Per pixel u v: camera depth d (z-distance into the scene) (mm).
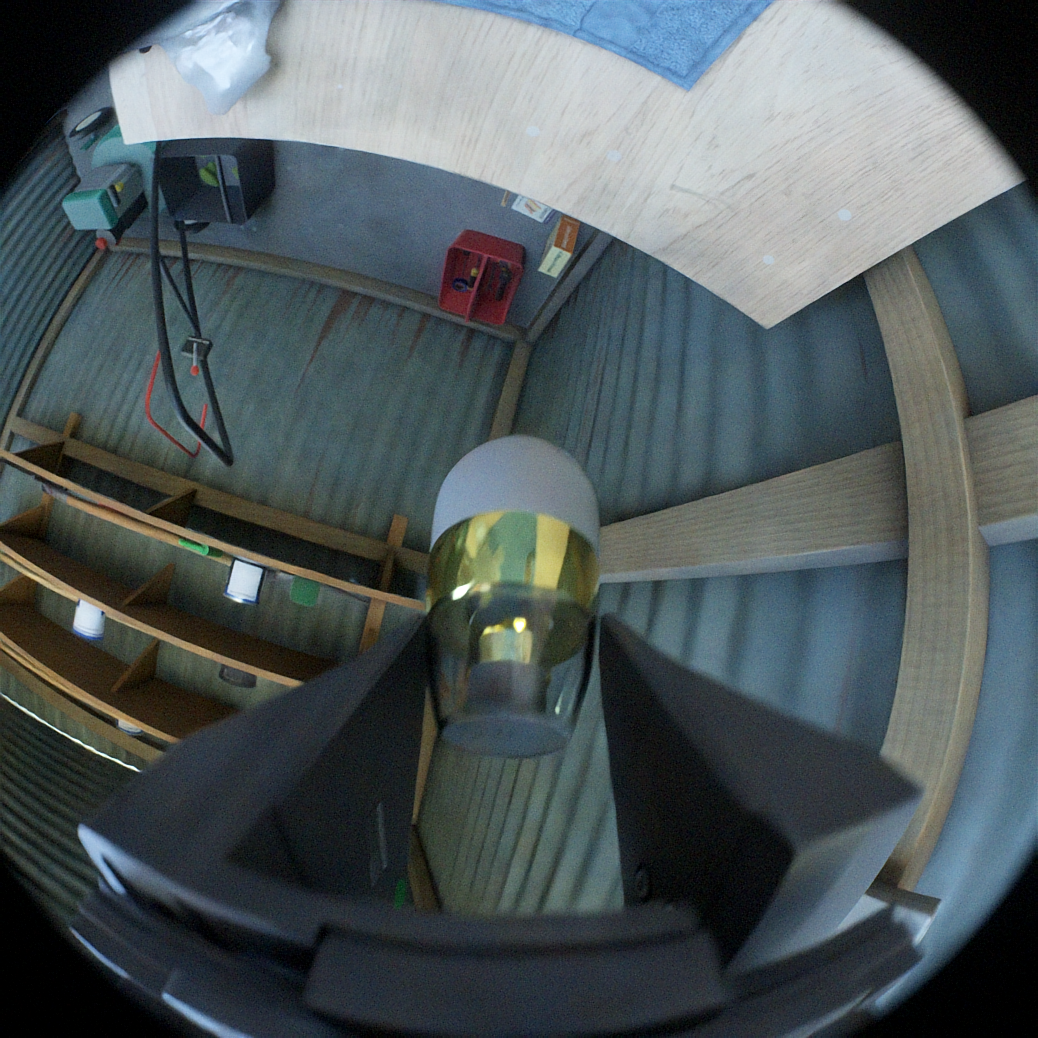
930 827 108
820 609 296
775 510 318
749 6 66
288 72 141
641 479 668
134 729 857
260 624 1312
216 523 1298
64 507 1059
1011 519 121
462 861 846
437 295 1617
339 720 52
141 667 992
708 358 564
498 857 675
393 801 67
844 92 92
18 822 321
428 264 1439
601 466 823
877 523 220
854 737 229
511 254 1242
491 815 771
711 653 414
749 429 454
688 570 426
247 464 1361
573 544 97
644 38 112
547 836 562
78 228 655
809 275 241
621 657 82
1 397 815
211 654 869
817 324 354
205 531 1282
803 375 381
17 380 899
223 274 1381
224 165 888
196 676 1190
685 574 450
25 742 660
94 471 1133
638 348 799
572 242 1090
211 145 684
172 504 1083
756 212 210
